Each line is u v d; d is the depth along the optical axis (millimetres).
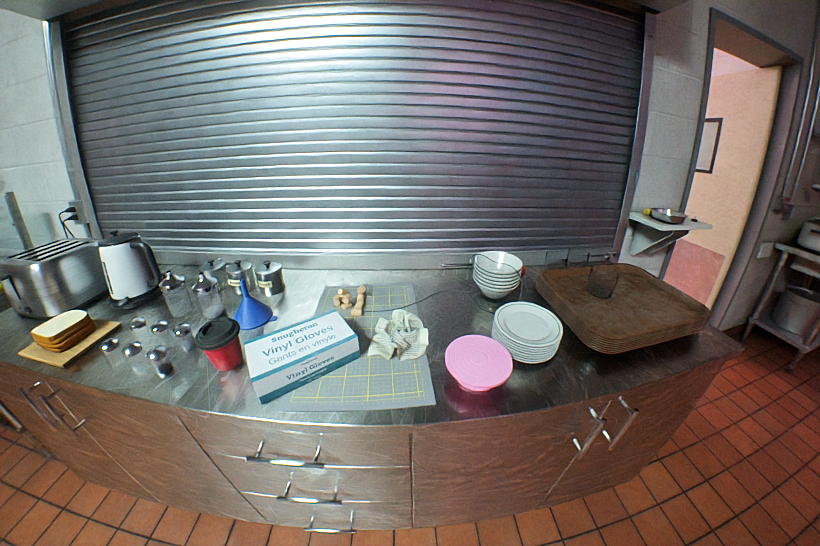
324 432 374
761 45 819
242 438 404
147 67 662
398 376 475
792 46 802
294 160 809
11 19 504
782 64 903
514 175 884
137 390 348
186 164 771
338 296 698
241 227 854
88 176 730
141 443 415
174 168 770
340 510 540
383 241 914
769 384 1004
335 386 441
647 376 433
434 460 459
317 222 872
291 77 740
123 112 695
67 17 560
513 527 673
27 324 409
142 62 656
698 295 1524
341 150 821
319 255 897
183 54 671
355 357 509
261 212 844
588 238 982
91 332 436
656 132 911
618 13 741
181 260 858
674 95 864
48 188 748
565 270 804
